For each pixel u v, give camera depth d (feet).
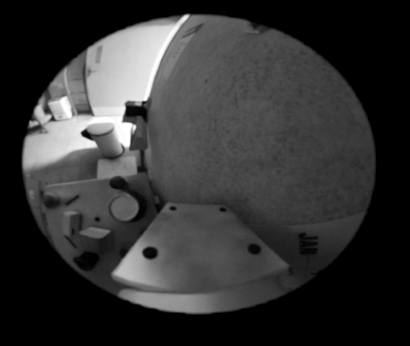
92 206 0.749
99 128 1.839
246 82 0.174
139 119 1.541
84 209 0.651
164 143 0.883
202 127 0.370
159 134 1.039
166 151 0.855
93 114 3.226
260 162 0.208
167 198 1.221
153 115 1.366
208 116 0.329
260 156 0.206
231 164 0.284
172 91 0.596
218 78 0.240
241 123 0.230
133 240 0.821
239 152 0.254
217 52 0.183
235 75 0.187
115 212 0.641
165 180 1.086
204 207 0.240
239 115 0.228
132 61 1.590
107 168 2.710
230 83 0.213
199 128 0.388
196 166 0.455
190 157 0.490
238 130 0.243
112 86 2.318
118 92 2.822
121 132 3.995
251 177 0.234
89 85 1.484
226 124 0.272
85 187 0.794
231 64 0.176
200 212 0.206
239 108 0.221
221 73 0.221
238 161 0.262
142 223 1.036
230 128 0.263
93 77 1.266
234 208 0.293
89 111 3.077
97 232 0.536
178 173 0.673
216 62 0.214
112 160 2.948
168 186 1.013
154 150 1.478
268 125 0.173
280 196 0.171
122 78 2.205
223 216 0.186
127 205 0.746
